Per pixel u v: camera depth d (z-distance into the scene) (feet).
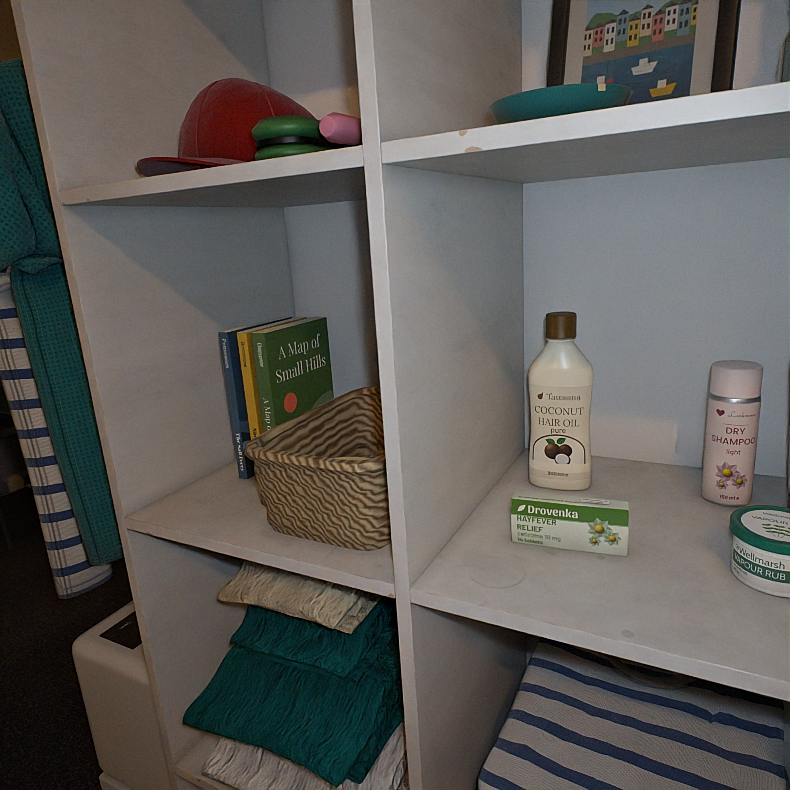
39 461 2.613
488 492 2.295
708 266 2.208
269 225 2.917
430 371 1.741
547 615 1.552
